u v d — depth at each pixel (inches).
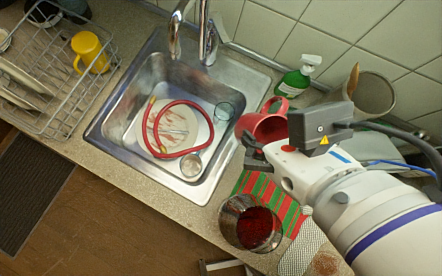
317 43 20.74
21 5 28.74
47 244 56.03
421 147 6.62
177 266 54.48
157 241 55.82
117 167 23.87
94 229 56.66
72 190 58.93
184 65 26.78
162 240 55.86
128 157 24.00
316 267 21.41
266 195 22.91
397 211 6.58
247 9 21.30
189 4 12.92
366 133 21.86
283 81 22.84
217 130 30.80
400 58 18.13
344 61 20.98
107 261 54.96
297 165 10.19
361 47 18.96
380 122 23.47
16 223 57.13
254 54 25.76
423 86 19.25
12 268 54.90
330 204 8.08
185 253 55.11
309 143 9.20
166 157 26.54
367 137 21.66
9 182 59.57
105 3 28.62
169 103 30.24
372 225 6.81
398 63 18.58
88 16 27.32
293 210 22.55
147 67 27.79
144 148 29.59
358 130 24.40
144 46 26.95
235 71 26.10
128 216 57.26
